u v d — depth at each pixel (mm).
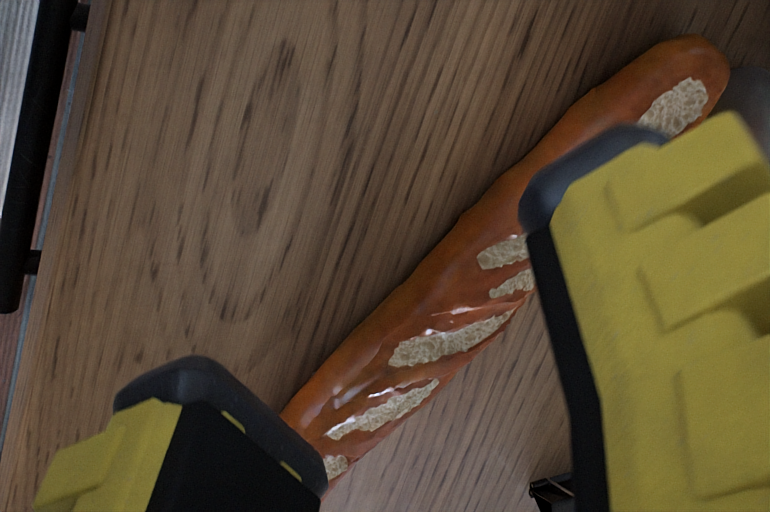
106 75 298
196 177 325
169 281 341
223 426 100
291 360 378
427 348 367
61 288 327
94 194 315
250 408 104
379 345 363
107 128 306
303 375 383
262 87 319
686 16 368
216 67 310
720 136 74
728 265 65
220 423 99
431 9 327
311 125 332
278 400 385
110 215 321
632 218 74
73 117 315
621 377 65
